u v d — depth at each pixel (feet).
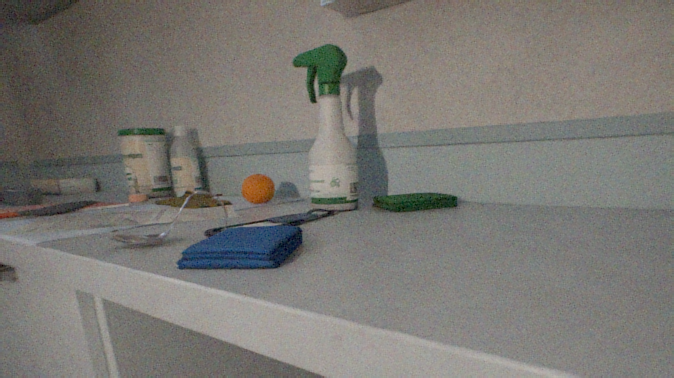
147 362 1.851
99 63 4.052
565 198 1.963
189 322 1.044
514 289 0.855
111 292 1.273
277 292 0.905
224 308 0.939
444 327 0.690
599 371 0.534
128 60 3.757
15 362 2.467
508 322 0.697
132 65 3.740
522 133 1.990
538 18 1.849
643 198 1.786
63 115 4.770
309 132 2.755
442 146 2.251
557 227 1.465
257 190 2.505
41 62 4.756
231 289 0.940
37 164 5.529
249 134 3.086
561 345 0.608
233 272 1.079
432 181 2.335
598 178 1.865
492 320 0.708
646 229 1.365
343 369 0.764
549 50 1.854
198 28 3.128
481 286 0.883
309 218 1.813
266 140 3.000
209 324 0.991
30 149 5.574
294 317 0.808
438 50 2.137
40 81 4.893
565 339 0.626
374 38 2.326
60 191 4.302
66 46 4.340
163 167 3.440
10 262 1.805
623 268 0.960
